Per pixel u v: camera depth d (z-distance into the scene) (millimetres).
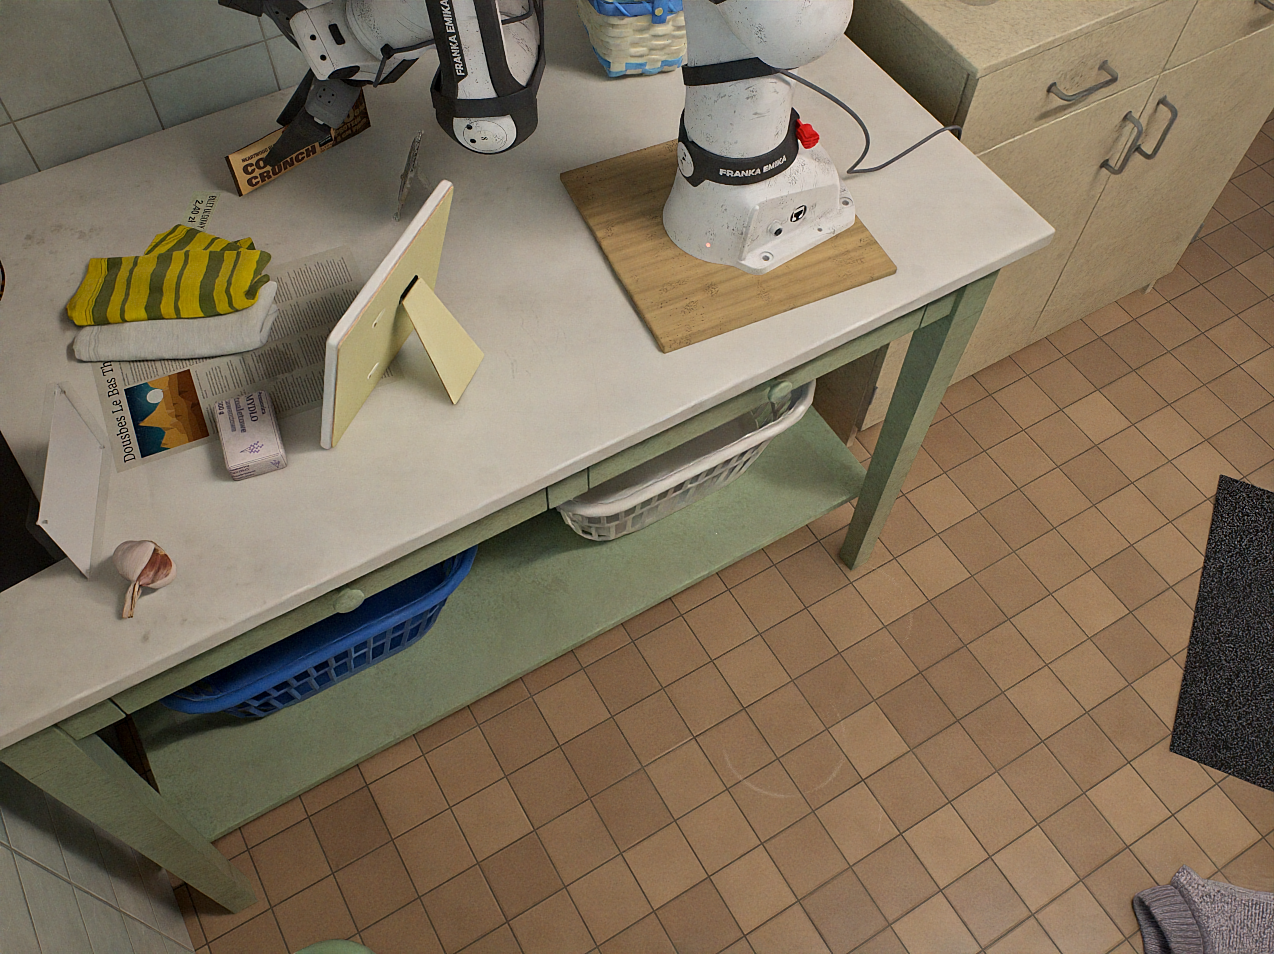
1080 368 2298
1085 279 2119
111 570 1047
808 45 956
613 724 1867
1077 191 1820
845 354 1354
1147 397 2261
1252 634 1974
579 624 1724
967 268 1277
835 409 2142
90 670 993
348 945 841
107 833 1512
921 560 2047
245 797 1570
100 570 1047
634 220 1291
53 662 996
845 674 1924
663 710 1882
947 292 1284
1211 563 2051
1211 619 1990
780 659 1936
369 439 1133
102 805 1213
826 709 1889
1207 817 1803
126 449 1119
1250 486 2144
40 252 1261
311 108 1172
